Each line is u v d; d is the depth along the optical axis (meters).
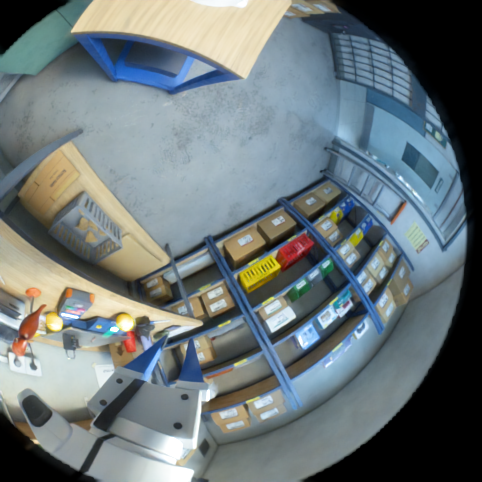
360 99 0.805
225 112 0.860
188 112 0.794
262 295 1.617
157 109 0.717
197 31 0.109
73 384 0.336
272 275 1.712
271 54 0.516
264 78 0.689
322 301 1.309
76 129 0.583
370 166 0.940
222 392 1.065
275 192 1.666
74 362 0.452
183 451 0.249
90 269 1.061
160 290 1.633
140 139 0.819
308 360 0.876
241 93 0.769
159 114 0.745
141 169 0.970
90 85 0.432
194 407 0.065
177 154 0.991
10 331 0.128
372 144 1.245
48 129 0.472
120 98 0.579
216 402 0.888
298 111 0.954
